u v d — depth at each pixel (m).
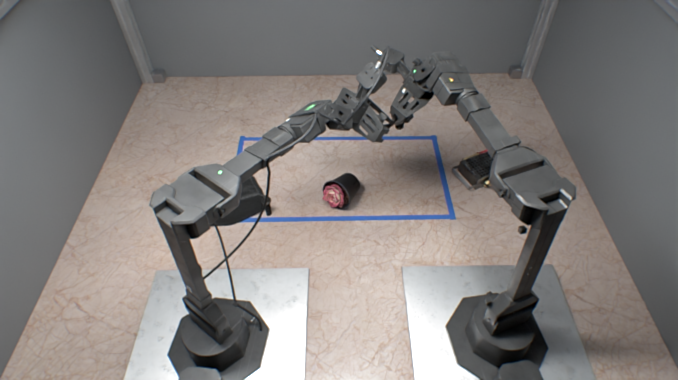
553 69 1.520
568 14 1.415
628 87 1.126
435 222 1.242
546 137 1.476
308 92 1.641
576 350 0.993
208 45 1.613
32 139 1.074
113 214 1.263
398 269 1.143
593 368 0.976
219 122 1.529
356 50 1.638
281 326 1.031
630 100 1.119
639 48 1.083
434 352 0.990
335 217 1.254
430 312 1.054
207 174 0.746
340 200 1.244
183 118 1.543
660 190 1.019
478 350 0.962
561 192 0.713
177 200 0.700
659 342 1.015
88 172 1.310
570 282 1.117
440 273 1.124
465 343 0.995
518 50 1.649
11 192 1.003
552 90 1.529
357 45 1.623
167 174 1.366
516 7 1.530
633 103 1.108
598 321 1.048
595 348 1.006
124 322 1.048
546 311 1.055
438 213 1.264
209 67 1.679
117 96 1.487
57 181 1.166
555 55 1.504
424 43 1.622
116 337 1.024
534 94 1.631
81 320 1.052
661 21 1.008
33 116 1.078
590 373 0.960
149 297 1.081
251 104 1.594
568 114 1.424
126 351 1.003
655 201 1.035
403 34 1.595
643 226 1.078
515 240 1.202
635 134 1.102
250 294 1.086
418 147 1.445
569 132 1.419
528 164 0.759
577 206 1.280
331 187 1.233
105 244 1.195
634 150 1.107
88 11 1.322
